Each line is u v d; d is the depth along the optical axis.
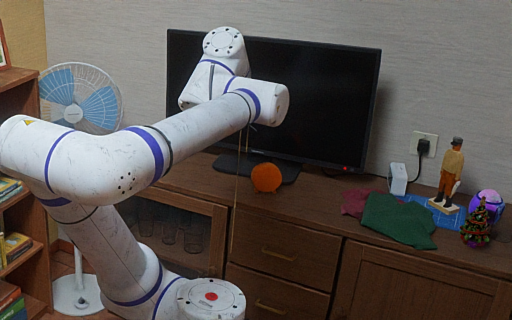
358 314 1.722
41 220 2.536
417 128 1.836
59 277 2.996
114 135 0.993
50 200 1.090
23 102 2.356
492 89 1.641
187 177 2.071
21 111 2.382
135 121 2.603
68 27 2.662
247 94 1.261
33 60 2.733
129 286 1.332
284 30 2.030
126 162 0.943
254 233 1.871
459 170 1.623
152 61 2.438
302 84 1.866
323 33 1.942
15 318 2.558
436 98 1.765
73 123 2.406
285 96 1.295
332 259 1.718
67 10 2.632
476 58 1.645
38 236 2.586
